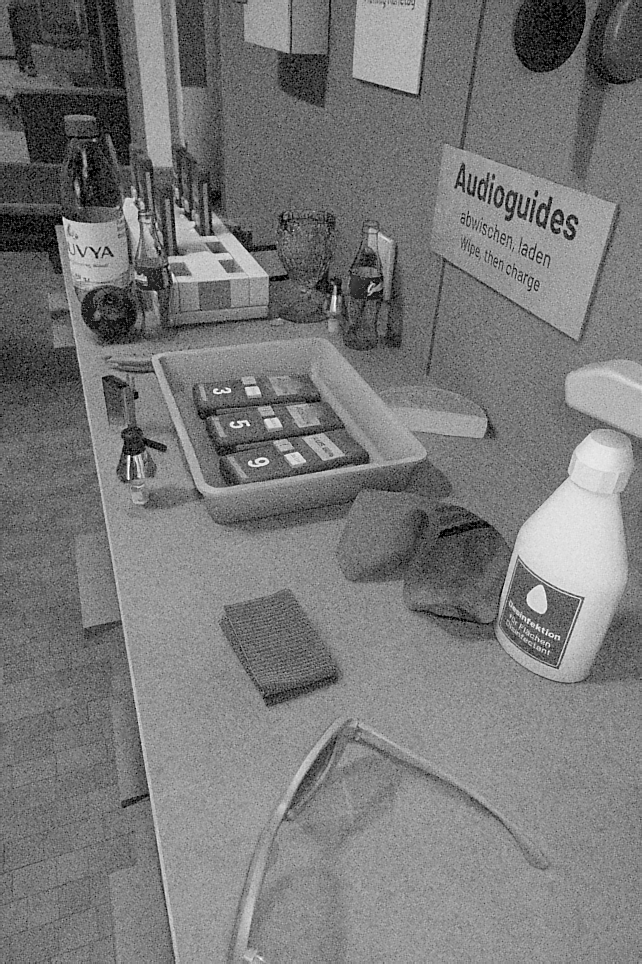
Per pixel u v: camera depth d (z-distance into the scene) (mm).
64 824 1319
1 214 2084
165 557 608
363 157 1023
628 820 428
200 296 1019
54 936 1166
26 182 2362
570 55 553
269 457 702
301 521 658
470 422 791
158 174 2571
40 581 1853
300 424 759
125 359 895
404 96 882
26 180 2386
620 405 401
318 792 433
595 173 596
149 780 435
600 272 608
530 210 674
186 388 860
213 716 475
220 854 400
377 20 905
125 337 997
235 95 1619
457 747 463
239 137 1646
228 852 401
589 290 615
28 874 1244
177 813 418
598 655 536
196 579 586
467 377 844
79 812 1338
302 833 411
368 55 943
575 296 633
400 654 528
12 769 1407
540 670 511
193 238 1178
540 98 647
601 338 619
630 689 510
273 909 377
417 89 839
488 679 512
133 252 1215
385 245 970
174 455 745
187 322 1034
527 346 722
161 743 457
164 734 462
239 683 499
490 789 440
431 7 794
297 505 658
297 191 1320
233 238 1189
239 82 1571
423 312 923
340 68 1050
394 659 523
